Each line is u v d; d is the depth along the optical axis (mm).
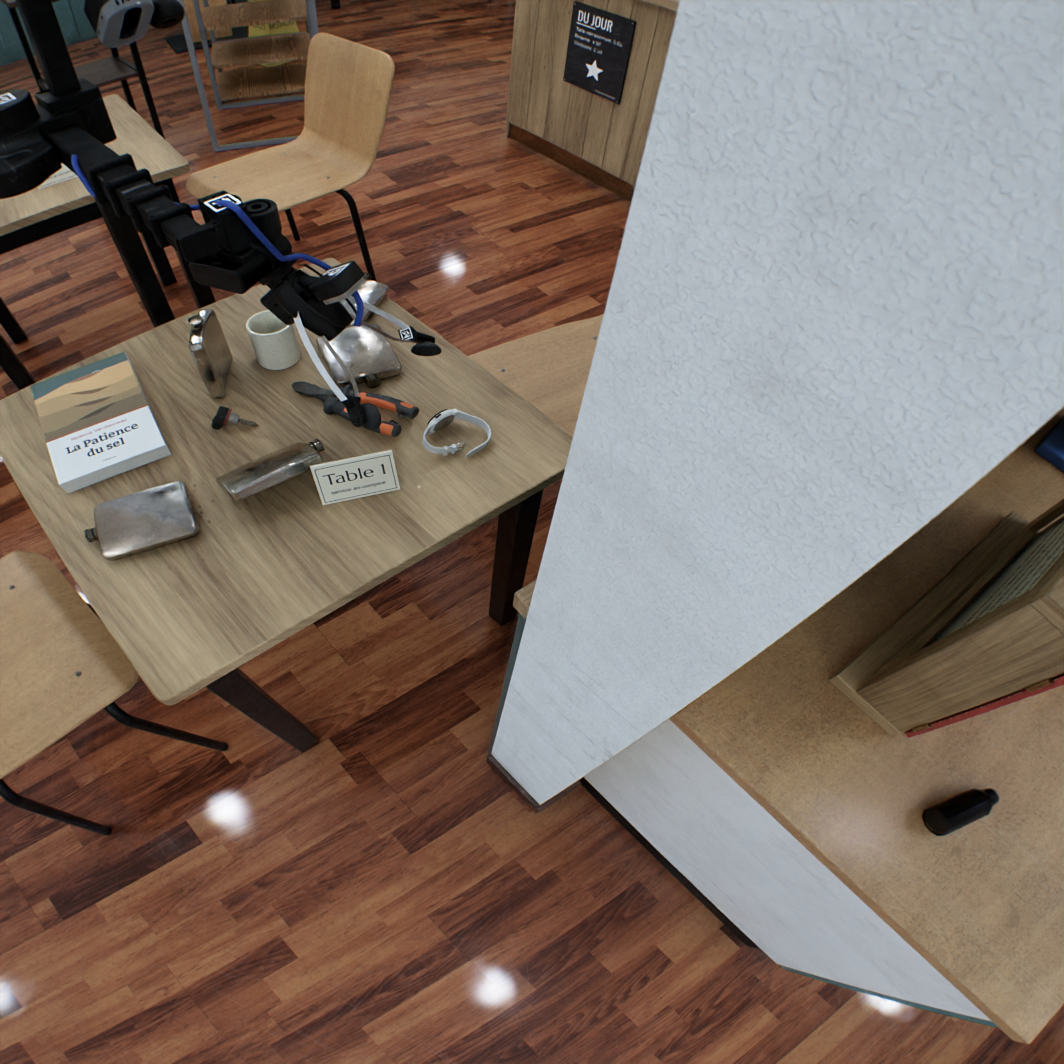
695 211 209
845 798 720
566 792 1360
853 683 774
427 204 2526
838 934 808
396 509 910
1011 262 144
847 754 748
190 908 1225
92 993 1106
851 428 218
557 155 2742
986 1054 1115
